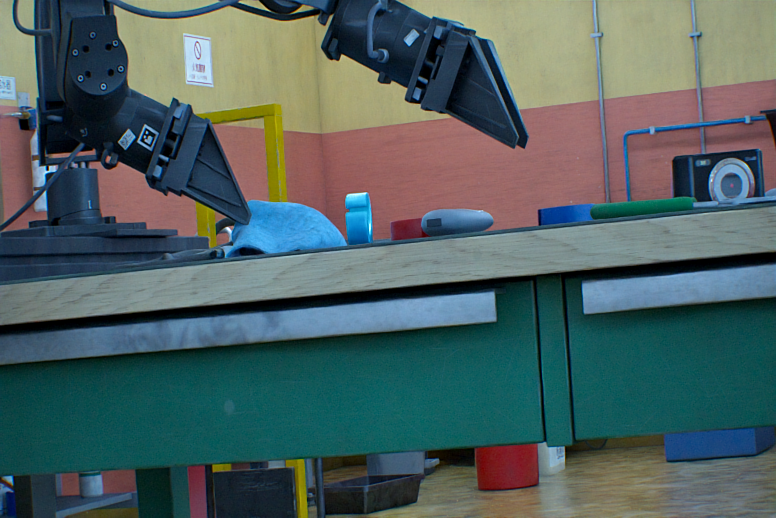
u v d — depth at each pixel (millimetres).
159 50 9756
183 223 9874
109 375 1994
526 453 9393
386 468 10030
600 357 1825
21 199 8500
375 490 8928
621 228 1765
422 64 2036
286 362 1929
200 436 1961
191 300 1907
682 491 8567
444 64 2035
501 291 1842
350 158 11469
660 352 1806
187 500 2634
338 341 1911
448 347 1874
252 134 10671
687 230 1745
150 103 2142
